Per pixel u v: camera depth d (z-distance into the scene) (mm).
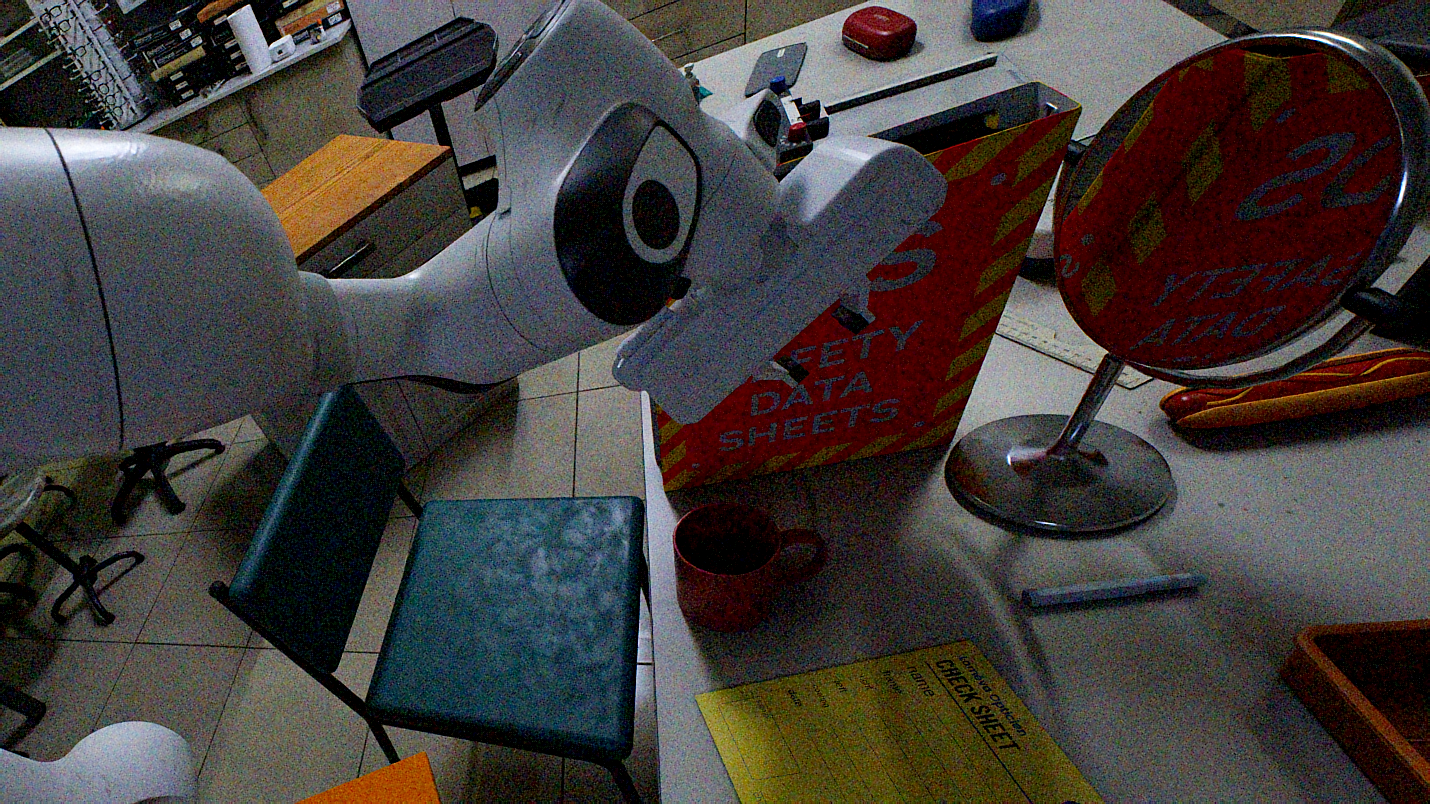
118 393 199
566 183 292
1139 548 486
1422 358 463
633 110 300
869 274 480
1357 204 308
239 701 1694
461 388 420
